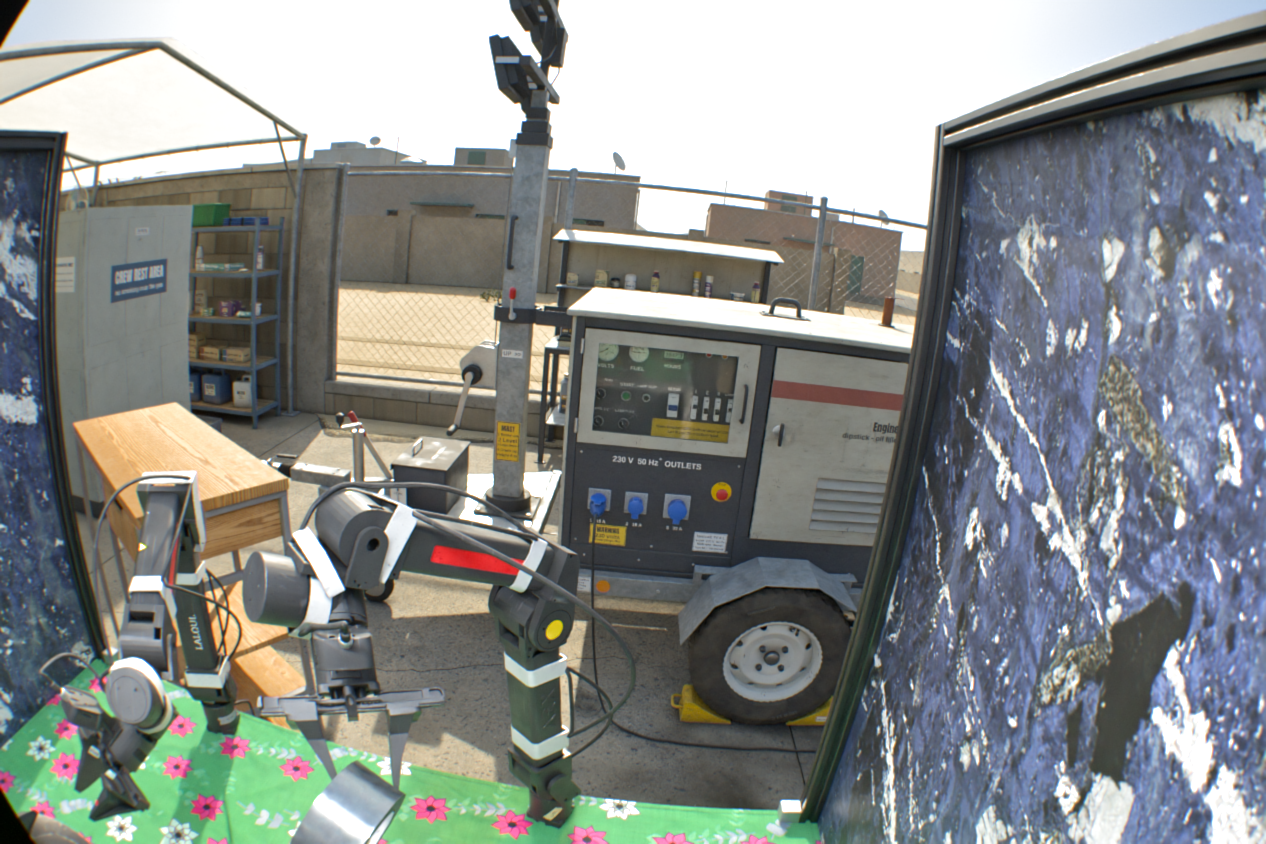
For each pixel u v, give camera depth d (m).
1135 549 0.339
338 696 0.504
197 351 4.914
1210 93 0.252
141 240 3.129
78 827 0.514
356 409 5.595
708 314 2.556
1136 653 0.315
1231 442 0.260
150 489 0.708
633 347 2.405
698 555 2.535
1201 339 0.291
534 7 2.265
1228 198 0.257
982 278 0.616
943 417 0.695
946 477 0.669
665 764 2.162
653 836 0.843
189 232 3.657
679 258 5.307
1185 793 0.229
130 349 3.195
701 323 2.298
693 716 2.406
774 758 2.230
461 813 0.831
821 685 2.360
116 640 2.062
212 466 1.680
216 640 1.659
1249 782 0.184
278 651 2.375
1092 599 0.377
